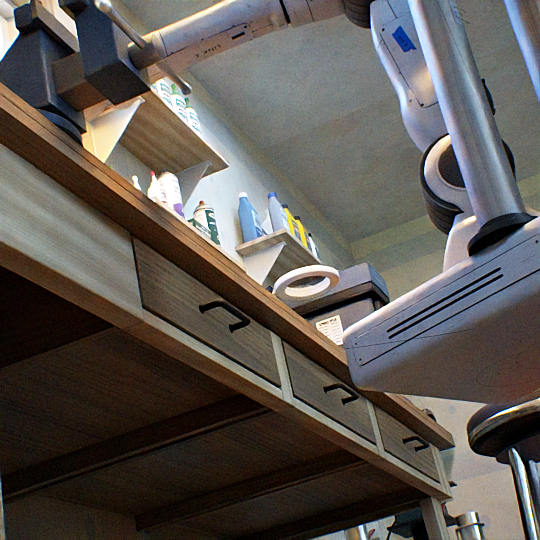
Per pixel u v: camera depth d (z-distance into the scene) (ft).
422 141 4.627
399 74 4.739
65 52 4.557
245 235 13.457
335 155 16.889
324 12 5.056
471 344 3.829
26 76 4.339
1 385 5.345
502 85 16.056
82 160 4.373
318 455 7.834
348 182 17.776
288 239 13.365
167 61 5.112
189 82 14.016
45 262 4.063
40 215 4.157
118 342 5.159
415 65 4.708
